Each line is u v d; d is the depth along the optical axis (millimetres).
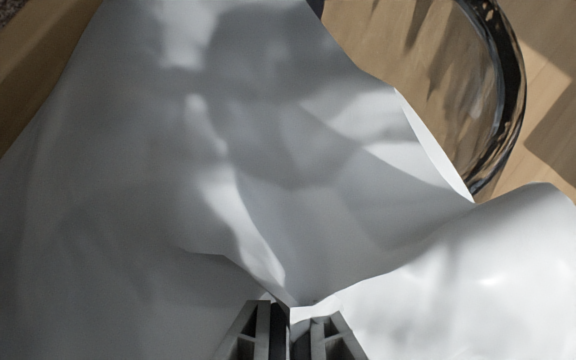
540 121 385
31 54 520
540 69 397
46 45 528
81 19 544
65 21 535
